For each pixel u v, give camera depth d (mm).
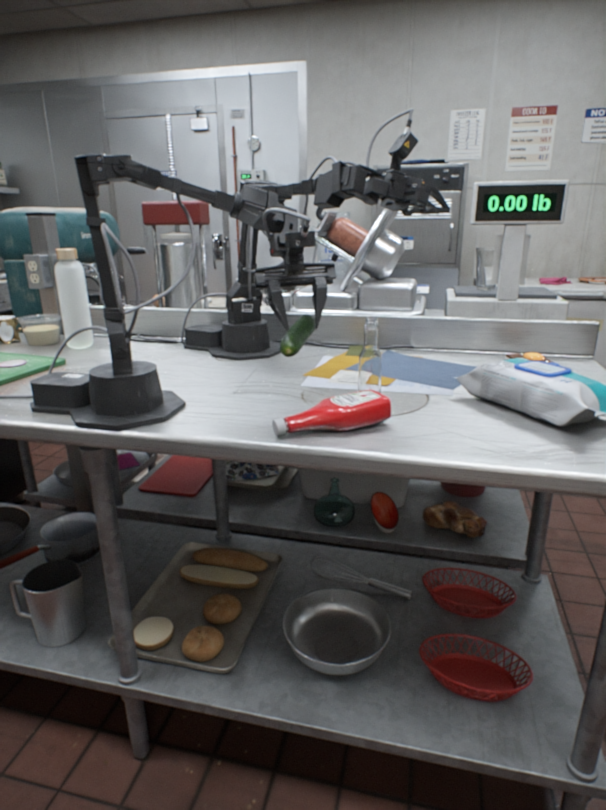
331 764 1268
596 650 908
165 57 3775
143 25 3741
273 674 1215
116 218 4250
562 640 1306
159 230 4201
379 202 3224
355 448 838
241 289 1385
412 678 1202
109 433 922
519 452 819
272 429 917
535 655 1262
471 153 3515
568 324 1375
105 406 955
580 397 871
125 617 1142
